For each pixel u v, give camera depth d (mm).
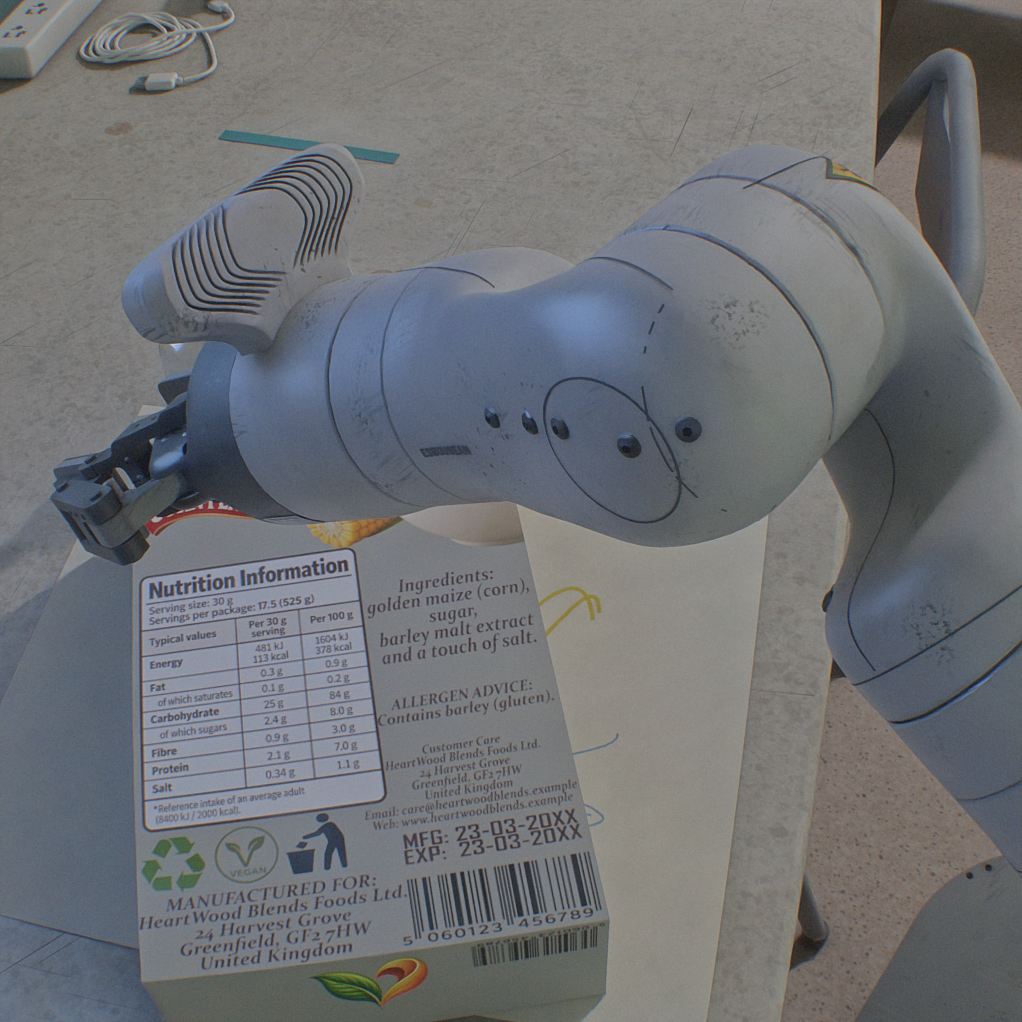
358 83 1100
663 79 1088
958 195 903
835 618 341
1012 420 332
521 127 1047
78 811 676
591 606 750
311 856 578
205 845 582
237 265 436
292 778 603
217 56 1143
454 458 388
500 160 1019
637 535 339
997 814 332
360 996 571
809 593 750
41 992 612
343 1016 583
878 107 2396
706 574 761
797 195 330
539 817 587
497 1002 595
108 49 1159
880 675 331
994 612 314
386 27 1159
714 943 621
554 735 613
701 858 650
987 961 1061
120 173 1034
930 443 343
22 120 1099
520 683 632
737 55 1111
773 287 312
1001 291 2059
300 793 598
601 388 311
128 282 428
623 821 665
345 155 460
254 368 446
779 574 760
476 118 1058
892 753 1546
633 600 751
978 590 314
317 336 426
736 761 684
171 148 1052
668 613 745
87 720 712
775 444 308
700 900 636
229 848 581
